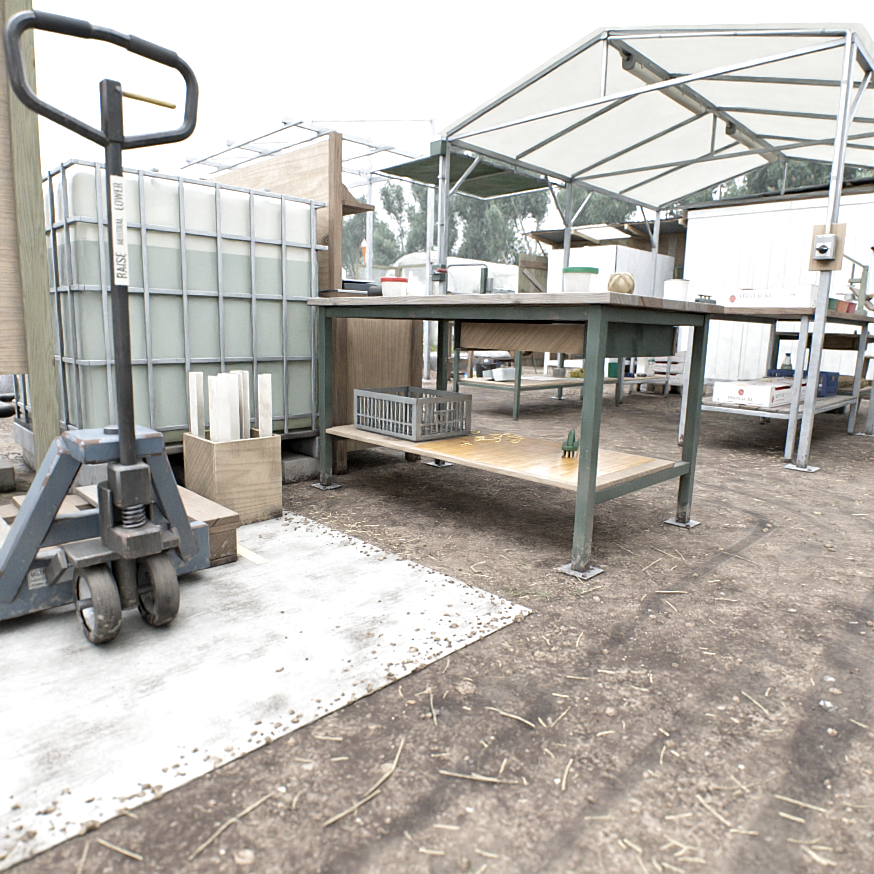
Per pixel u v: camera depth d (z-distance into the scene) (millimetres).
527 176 5694
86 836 837
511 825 885
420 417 2377
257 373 2540
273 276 2552
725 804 931
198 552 1658
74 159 1970
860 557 2008
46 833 832
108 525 1282
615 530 2230
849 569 1899
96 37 1108
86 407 2179
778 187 48811
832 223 3099
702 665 1329
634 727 1113
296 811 899
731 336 8239
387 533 2130
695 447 2260
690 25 3449
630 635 1460
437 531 2171
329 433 2638
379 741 1060
